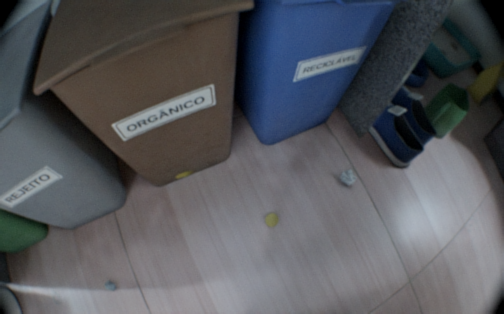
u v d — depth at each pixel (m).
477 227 0.573
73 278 0.499
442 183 0.630
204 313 0.497
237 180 0.618
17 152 0.233
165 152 0.463
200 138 0.475
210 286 0.522
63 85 0.217
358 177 0.630
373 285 0.524
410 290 0.514
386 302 0.505
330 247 0.562
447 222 0.583
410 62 0.392
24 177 0.280
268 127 0.562
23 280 0.470
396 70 0.438
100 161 0.465
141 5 0.235
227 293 0.518
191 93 0.347
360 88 0.577
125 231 0.559
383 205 0.602
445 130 0.636
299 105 0.513
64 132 0.315
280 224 0.581
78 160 0.355
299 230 0.576
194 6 0.229
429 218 0.588
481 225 0.575
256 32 0.357
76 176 0.364
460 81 0.827
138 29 0.215
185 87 0.330
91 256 0.528
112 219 0.568
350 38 0.362
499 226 0.570
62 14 0.246
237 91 0.634
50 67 0.200
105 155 0.515
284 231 0.575
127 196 0.592
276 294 0.519
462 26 0.821
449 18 0.878
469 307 0.471
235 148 0.649
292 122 0.577
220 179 0.617
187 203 0.592
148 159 0.456
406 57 0.395
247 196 0.604
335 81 0.483
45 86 0.195
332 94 0.534
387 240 0.567
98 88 0.252
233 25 0.269
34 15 0.262
